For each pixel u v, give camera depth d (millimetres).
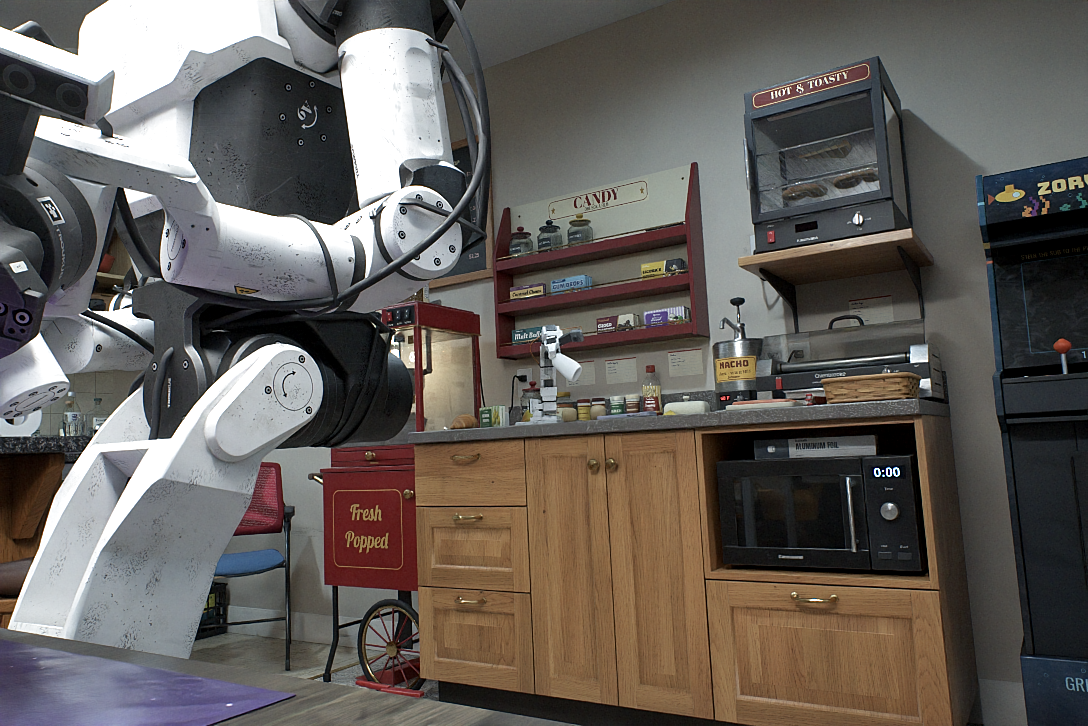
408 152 698
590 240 2975
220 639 3904
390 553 2907
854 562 2007
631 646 2264
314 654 3508
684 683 2181
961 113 2456
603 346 2995
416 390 2930
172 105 747
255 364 759
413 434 2714
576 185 3173
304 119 793
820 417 2009
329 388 862
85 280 542
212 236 576
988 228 2053
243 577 4060
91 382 4161
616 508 2320
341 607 3685
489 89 3441
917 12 2544
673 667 2195
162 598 696
